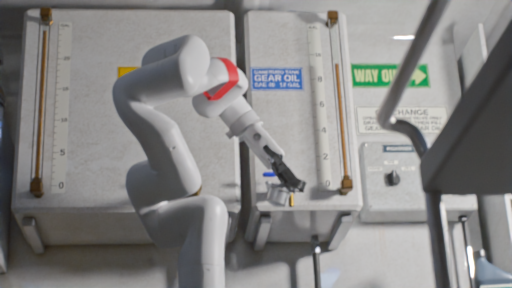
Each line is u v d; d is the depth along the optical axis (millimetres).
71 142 2541
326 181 2557
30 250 2720
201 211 1930
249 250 2776
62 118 2566
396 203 2751
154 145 1877
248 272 2749
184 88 1874
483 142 1106
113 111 2588
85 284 2694
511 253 2665
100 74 2629
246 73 2683
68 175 2503
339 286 2755
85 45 2662
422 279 2785
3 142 2641
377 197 2753
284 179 2260
